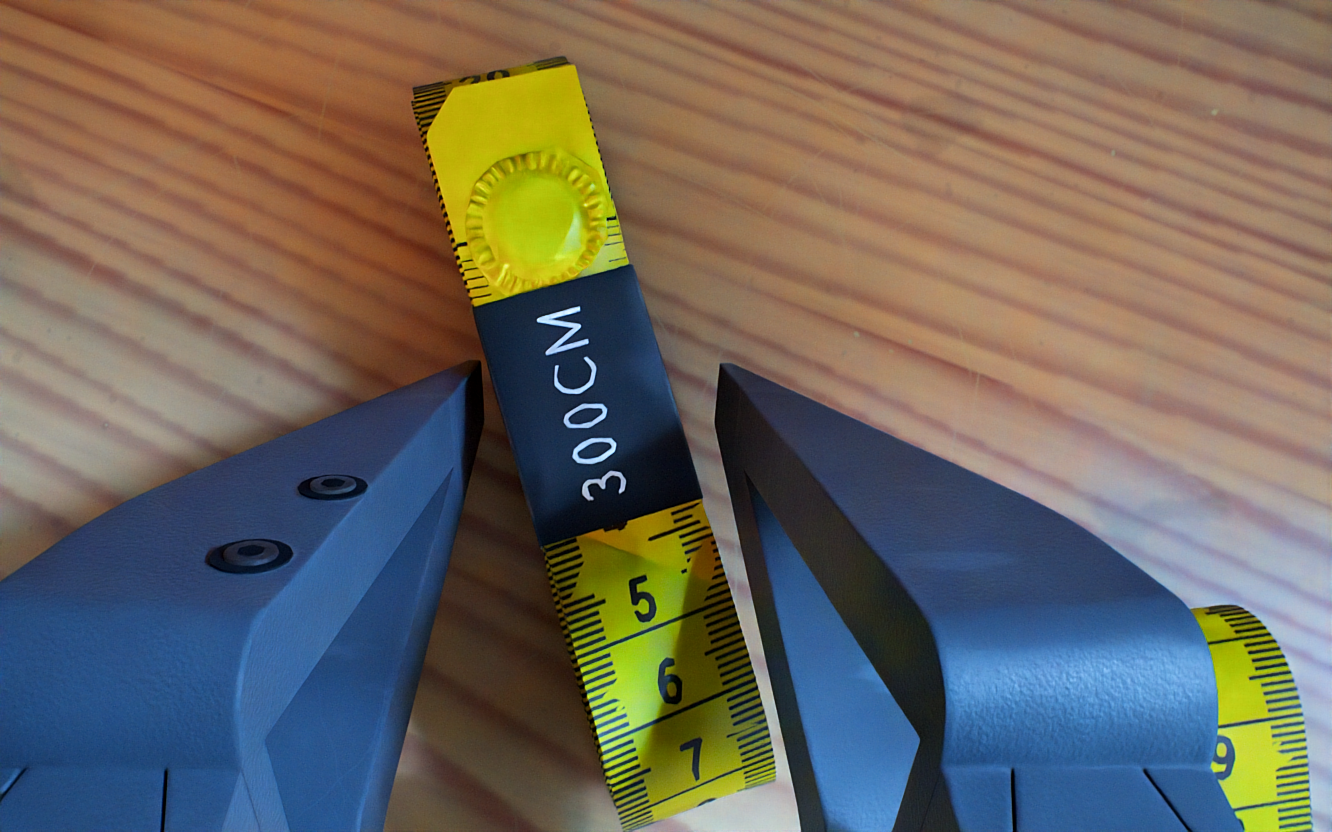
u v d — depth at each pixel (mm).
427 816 144
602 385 132
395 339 152
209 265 151
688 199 158
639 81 159
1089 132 164
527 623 148
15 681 70
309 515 89
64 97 152
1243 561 157
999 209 161
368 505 96
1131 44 166
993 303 159
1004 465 156
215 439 148
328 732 107
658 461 131
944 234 160
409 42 157
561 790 146
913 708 78
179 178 152
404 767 145
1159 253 162
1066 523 90
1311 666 156
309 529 87
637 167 158
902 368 157
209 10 156
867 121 161
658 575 129
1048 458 157
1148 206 163
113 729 70
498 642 148
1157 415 159
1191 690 73
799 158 160
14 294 149
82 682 70
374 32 157
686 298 156
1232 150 165
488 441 151
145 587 75
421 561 121
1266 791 130
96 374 148
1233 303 162
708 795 130
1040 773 74
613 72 159
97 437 147
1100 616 75
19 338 148
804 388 155
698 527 131
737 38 161
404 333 152
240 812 72
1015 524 90
